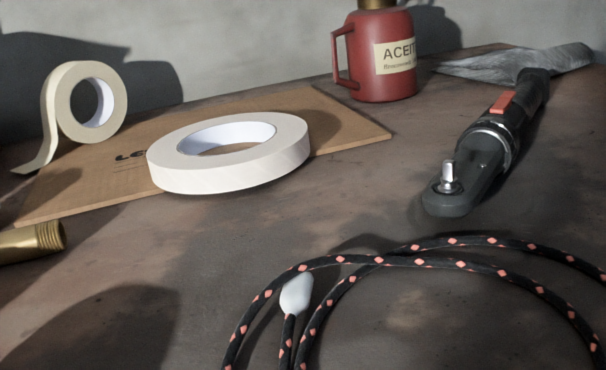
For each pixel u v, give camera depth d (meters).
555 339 0.187
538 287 0.211
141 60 0.598
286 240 0.288
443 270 0.241
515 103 0.351
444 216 0.252
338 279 0.247
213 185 0.346
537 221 0.268
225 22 0.610
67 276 0.282
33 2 0.538
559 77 0.520
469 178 0.266
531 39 0.745
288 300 0.220
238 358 0.205
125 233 0.322
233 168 0.342
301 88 0.591
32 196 0.393
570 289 0.213
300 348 0.199
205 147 0.432
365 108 0.500
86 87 0.591
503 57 0.520
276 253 0.276
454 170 0.256
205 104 0.604
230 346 0.201
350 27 0.486
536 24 0.737
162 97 0.622
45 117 0.476
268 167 0.351
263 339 0.214
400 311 0.218
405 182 0.335
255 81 0.649
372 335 0.207
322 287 0.243
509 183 0.313
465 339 0.196
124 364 0.209
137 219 0.339
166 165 0.359
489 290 0.222
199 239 0.302
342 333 0.211
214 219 0.324
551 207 0.279
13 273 0.292
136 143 0.483
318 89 0.595
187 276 0.267
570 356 0.178
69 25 0.559
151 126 0.531
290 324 0.207
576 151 0.343
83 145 0.505
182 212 0.340
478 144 0.301
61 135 0.492
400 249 0.254
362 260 0.242
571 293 0.210
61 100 0.465
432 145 0.388
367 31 0.482
